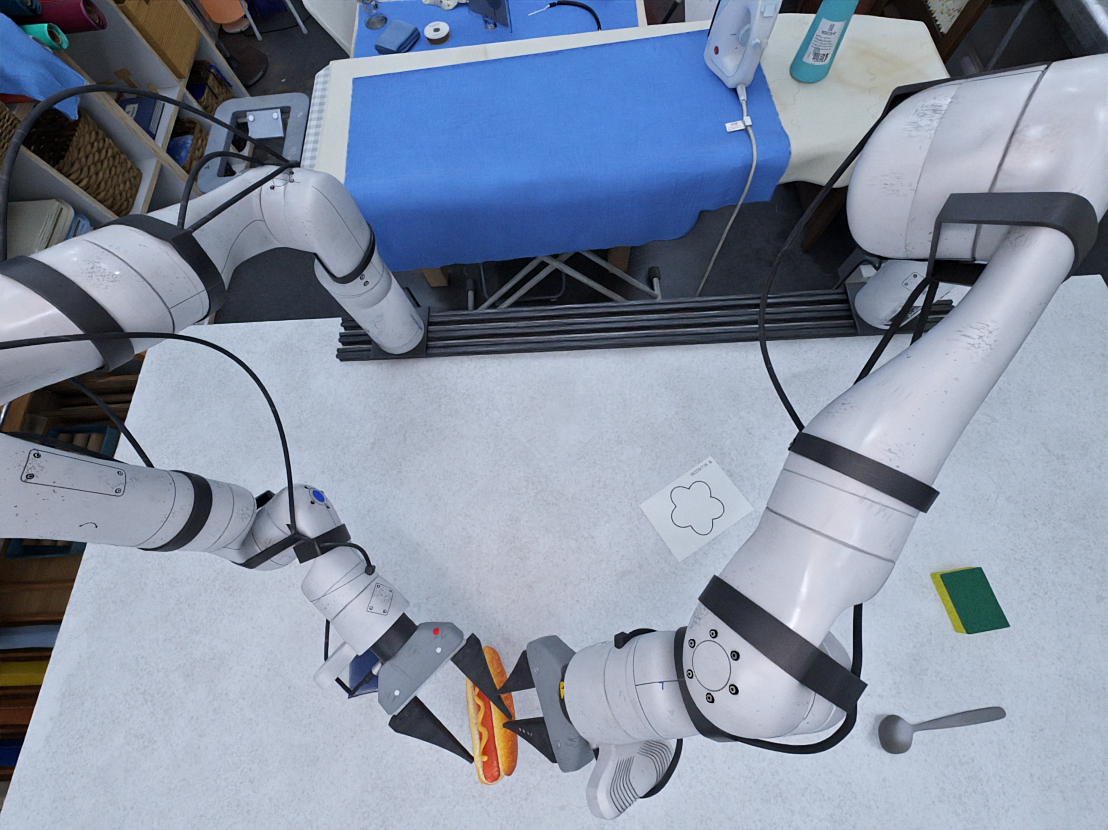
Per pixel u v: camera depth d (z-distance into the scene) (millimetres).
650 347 782
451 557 690
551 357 789
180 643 677
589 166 888
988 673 594
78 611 704
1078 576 623
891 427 224
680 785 578
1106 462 669
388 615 492
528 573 674
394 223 957
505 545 690
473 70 1010
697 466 708
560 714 398
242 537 438
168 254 370
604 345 773
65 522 310
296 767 614
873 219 255
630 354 781
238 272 2010
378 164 936
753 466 703
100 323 333
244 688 651
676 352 776
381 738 618
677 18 2350
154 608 697
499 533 697
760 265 1832
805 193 1791
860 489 227
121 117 1578
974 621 594
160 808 610
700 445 720
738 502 685
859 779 567
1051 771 557
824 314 757
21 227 1336
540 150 918
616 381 766
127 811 612
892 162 237
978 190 218
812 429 255
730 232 1895
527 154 917
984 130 212
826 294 772
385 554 699
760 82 936
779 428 720
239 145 2184
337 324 843
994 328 208
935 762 568
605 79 971
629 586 659
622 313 799
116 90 375
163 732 640
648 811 571
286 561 503
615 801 322
